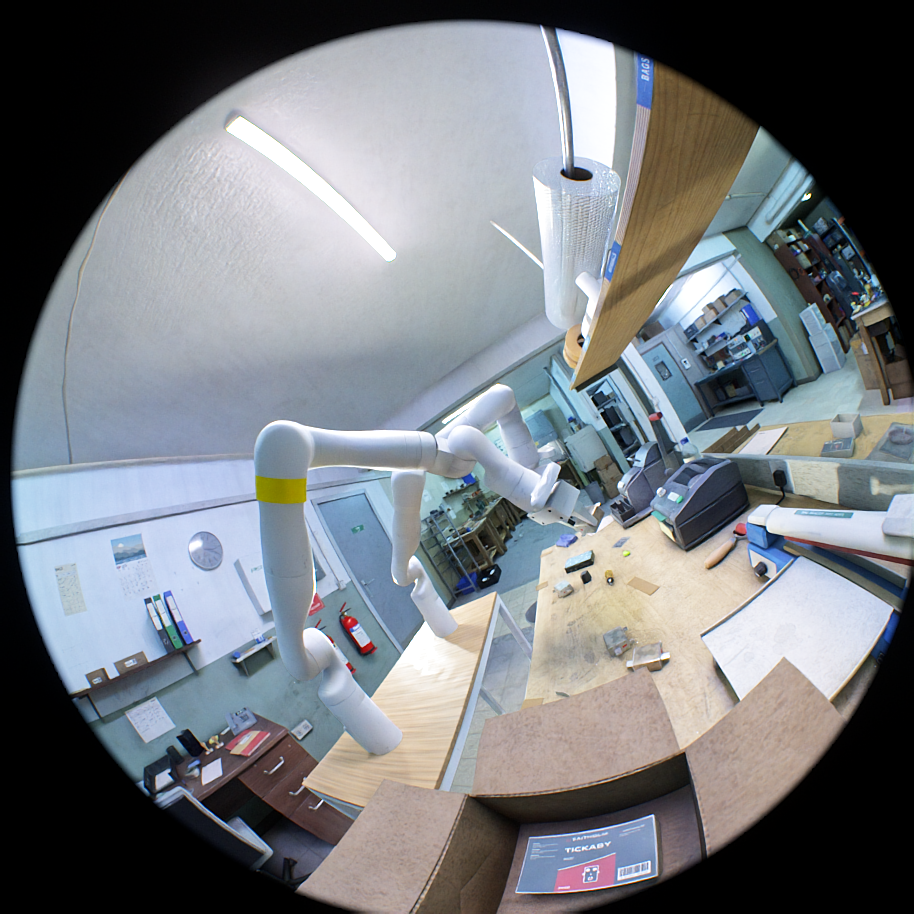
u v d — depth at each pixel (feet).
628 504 3.250
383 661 6.935
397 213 2.926
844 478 0.464
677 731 0.539
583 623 1.855
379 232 3.153
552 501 1.459
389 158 1.836
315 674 1.209
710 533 1.642
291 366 4.966
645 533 2.575
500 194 3.196
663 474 2.889
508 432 2.015
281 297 3.255
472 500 22.711
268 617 4.811
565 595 2.450
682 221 0.636
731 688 0.522
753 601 0.687
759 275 5.018
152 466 3.461
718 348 11.507
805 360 4.838
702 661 0.799
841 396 2.522
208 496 4.833
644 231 0.708
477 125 1.577
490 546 17.245
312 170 1.493
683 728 0.532
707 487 1.635
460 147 1.972
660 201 0.505
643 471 2.973
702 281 9.141
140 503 2.905
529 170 2.698
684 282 10.599
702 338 12.550
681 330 14.008
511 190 3.146
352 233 2.909
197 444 4.598
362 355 6.215
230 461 5.894
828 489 0.636
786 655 0.323
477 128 1.638
